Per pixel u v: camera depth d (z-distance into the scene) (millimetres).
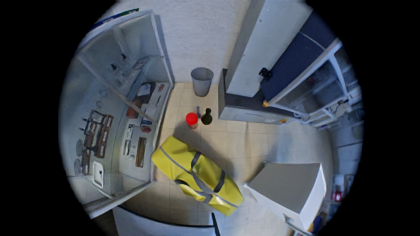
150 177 555
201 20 394
